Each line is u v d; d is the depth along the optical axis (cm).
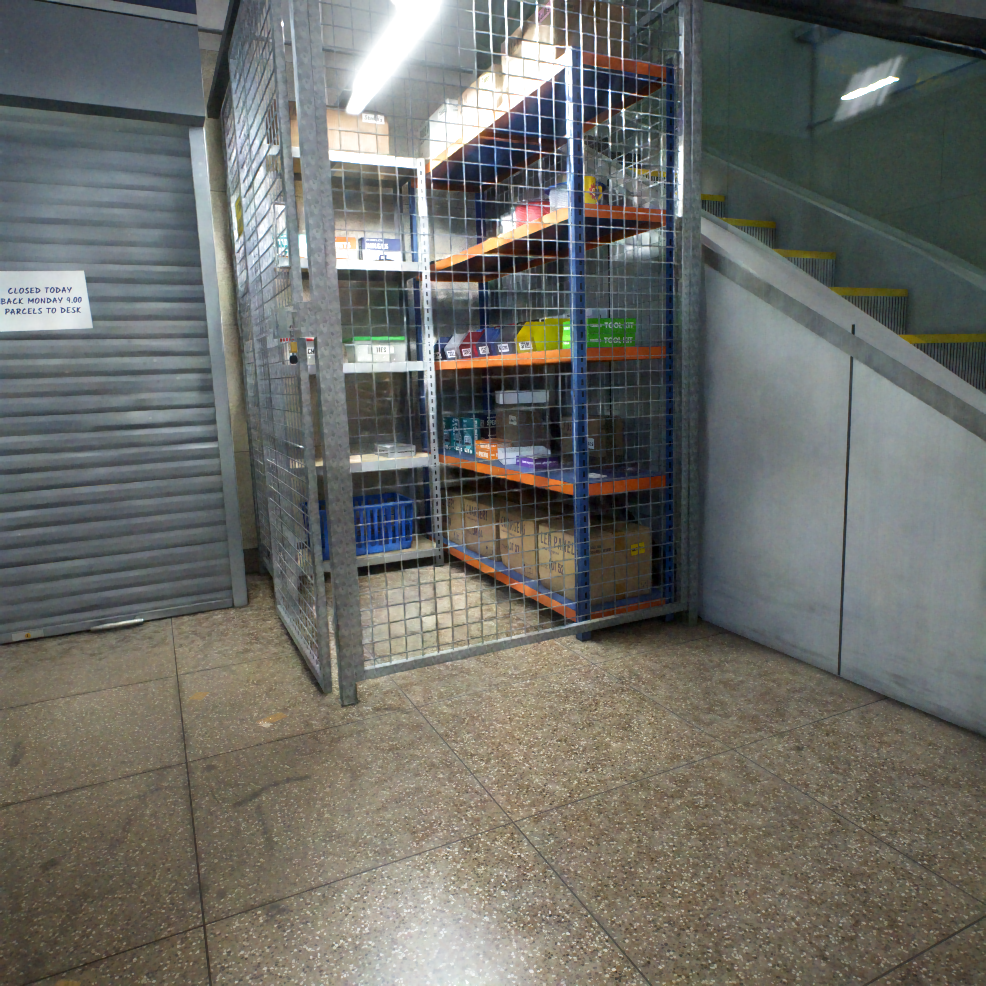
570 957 113.5
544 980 109.4
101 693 219.0
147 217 273.0
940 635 182.5
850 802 150.8
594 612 247.3
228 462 291.2
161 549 286.1
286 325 185.7
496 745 179.4
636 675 217.6
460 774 166.9
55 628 271.3
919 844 136.9
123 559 280.0
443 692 210.8
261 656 244.0
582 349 231.8
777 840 139.6
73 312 265.7
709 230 249.9
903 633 191.6
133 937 121.0
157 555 285.1
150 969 114.2
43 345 262.2
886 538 193.4
